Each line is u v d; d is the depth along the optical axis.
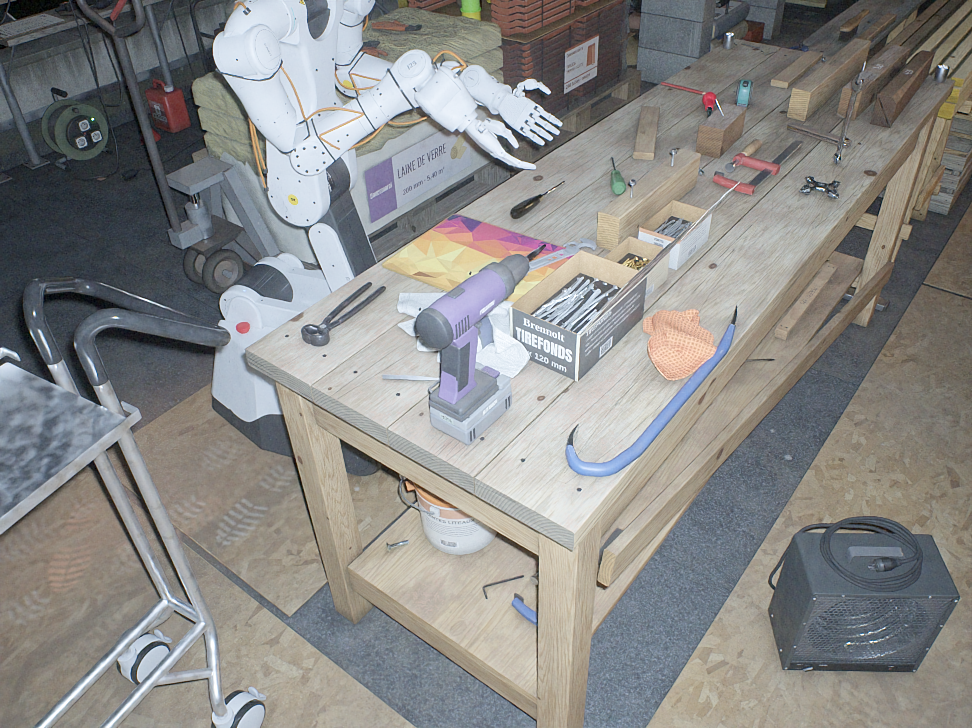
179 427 2.529
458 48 3.202
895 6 3.575
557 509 1.134
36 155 4.107
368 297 1.541
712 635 1.897
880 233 2.603
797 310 2.473
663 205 1.757
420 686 1.836
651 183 1.715
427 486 1.413
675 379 1.327
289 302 2.259
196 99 2.948
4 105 3.983
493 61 3.408
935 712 1.727
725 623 1.921
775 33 5.238
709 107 2.175
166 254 3.376
